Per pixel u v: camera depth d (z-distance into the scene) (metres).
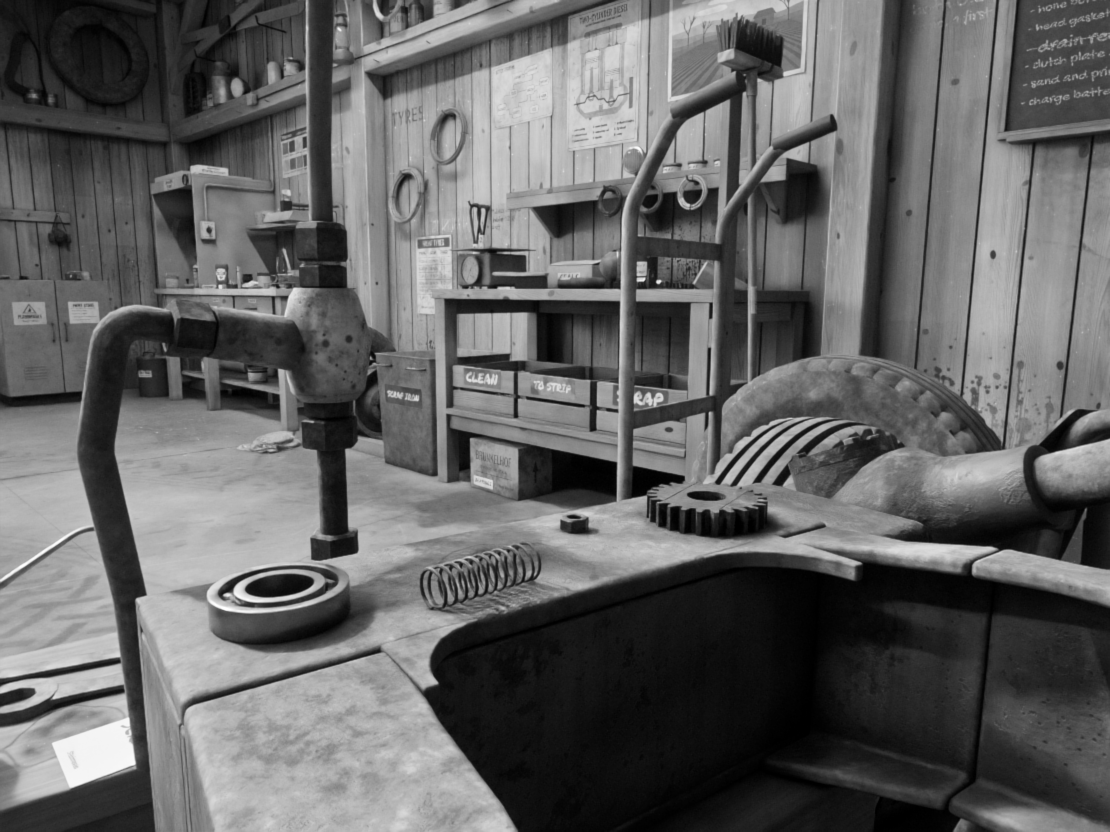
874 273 2.593
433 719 0.321
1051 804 0.472
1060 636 0.459
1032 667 0.473
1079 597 0.425
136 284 6.618
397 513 2.976
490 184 3.990
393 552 0.511
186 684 0.339
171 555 2.497
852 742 0.572
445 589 0.409
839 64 2.528
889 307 2.638
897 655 0.539
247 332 0.497
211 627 0.390
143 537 2.677
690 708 0.518
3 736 0.677
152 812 0.681
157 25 6.500
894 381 1.531
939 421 1.473
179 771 0.349
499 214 3.967
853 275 2.572
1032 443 2.380
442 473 3.464
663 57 3.164
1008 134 2.279
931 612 0.518
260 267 5.641
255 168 5.815
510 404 3.128
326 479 0.560
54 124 5.950
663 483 3.410
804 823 0.539
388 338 4.772
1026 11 2.262
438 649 0.381
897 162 2.567
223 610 0.379
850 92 2.513
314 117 0.505
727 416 1.801
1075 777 0.461
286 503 3.110
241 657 0.364
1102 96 2.158
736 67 2.197
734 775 0.556
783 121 2.832
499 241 3.990
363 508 3.043
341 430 0.551
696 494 0.602
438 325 3.363
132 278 6.591
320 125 0.509
